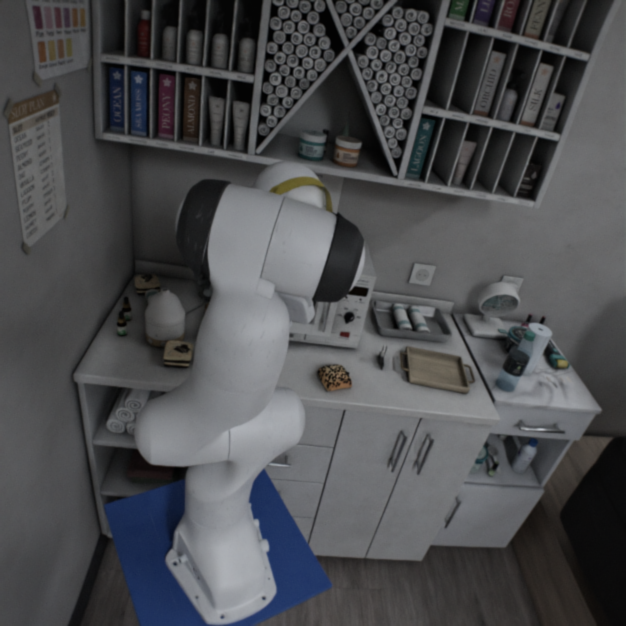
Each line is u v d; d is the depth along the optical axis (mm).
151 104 1176
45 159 962
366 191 1624
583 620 1557
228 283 521
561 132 1236
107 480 1598
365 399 1376
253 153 1244
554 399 1528
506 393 1513
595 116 1503
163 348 1418
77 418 1353
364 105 1361
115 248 1508
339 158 1296
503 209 1673
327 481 1551
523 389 1546
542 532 1866
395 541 1750
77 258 1215
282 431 715
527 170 1310
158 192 1606
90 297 1344
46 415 1135
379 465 1515
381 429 1428
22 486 1031
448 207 1664
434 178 1359
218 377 540
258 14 1325
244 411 596
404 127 1286
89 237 1278
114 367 1315
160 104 1198
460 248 1751
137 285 1606
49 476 1185
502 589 1878
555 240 1743
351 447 1467
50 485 1195
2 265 857
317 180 601
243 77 1146
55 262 1088
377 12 1092
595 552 1466
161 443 656
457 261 1779
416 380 1464
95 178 1262
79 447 1394
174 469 1653
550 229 1719
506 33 1103
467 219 1690
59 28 923
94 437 1437
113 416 1445
